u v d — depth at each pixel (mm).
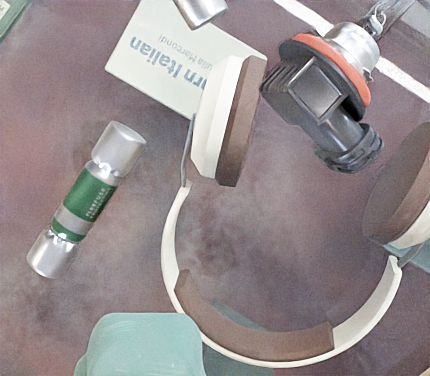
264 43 690
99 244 736
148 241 734
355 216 720
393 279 449
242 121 403
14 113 714
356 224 721
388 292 453
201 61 581
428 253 605
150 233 732
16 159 723
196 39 578
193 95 587
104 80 704
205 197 722
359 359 749
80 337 757
